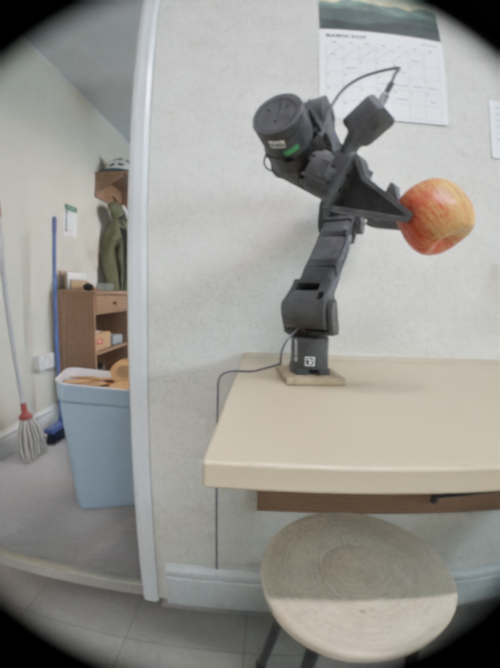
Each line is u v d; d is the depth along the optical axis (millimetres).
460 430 325
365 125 346
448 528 781
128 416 1221
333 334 488
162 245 740
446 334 726
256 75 684
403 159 688
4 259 1493
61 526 1117
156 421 790
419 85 663
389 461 264
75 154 2098
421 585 440
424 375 565
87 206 2316
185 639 727
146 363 762
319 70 675
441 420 354
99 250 2537
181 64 689
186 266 743
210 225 729
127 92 2089
